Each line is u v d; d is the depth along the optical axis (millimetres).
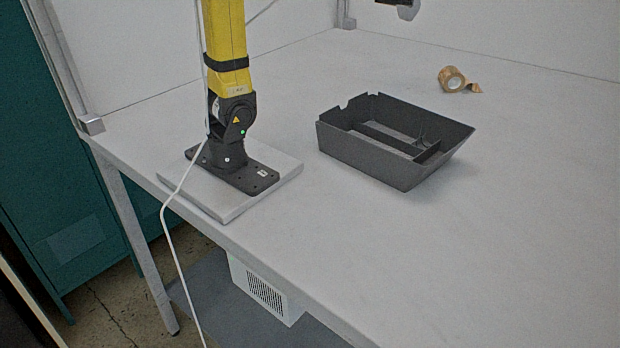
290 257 552
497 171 706
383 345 442
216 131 661
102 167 931
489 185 674
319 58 1210
